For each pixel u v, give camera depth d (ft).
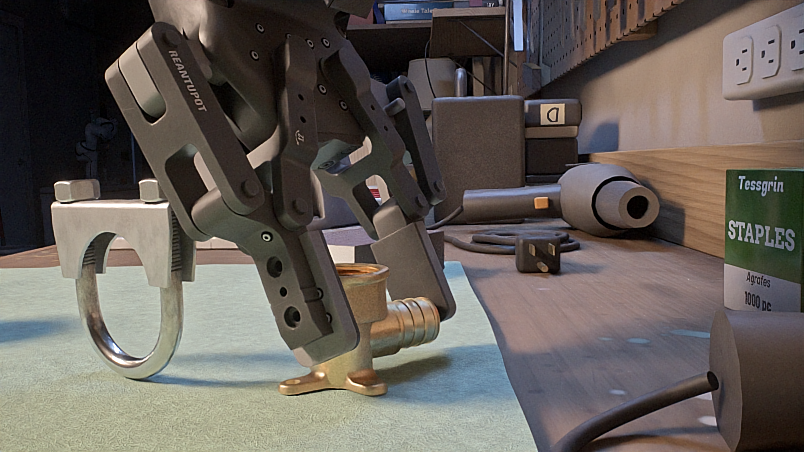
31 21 20.374
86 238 0.803
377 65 11.318
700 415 0.695
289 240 0.700
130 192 22.002
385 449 0.596
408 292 0.876
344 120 0.843
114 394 0.758
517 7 4.668
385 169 0.869
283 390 0.742
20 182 19.648
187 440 0.624
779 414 0.564
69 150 22.423
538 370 0.858
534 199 2.457
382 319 0.783
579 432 0.614
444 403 0.706
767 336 0.582
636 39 2.748
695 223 1.913
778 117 1.767
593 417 0.639
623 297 1.297
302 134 0.732
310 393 0.747
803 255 0.974
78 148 19.774
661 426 0.669
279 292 0.700
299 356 0.720
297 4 0.843
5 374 0.832
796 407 0.560
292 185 0.712
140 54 0.658
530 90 4.738
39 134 20.678
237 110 0.767
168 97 0.654
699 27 2.252
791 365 0.564
